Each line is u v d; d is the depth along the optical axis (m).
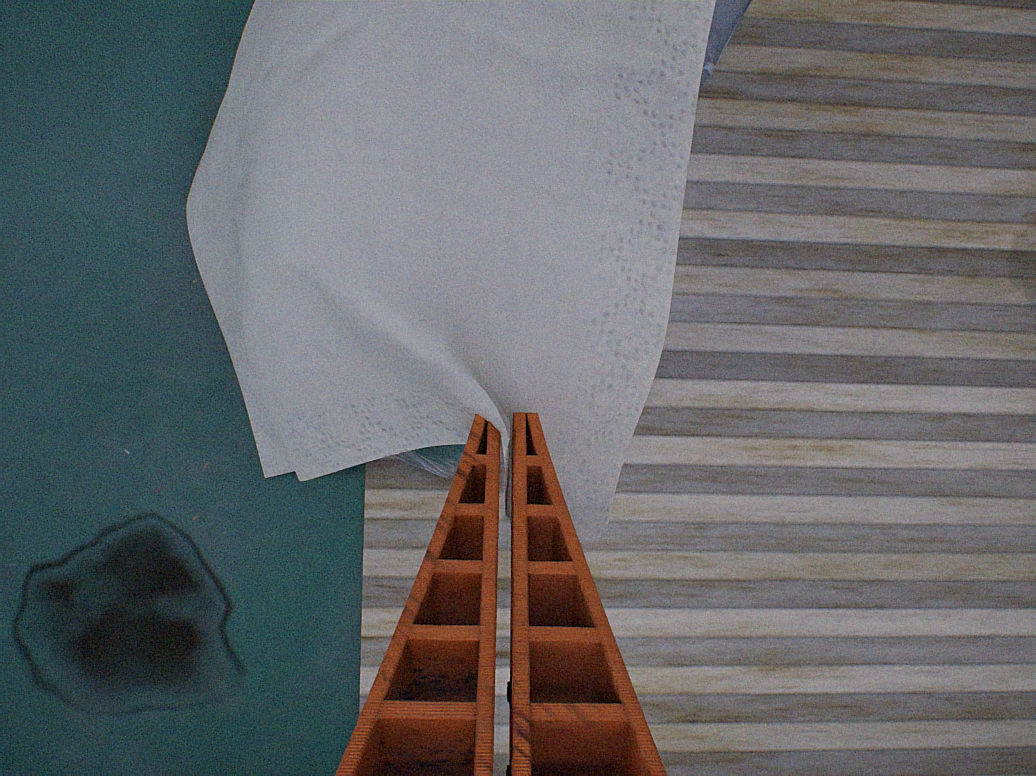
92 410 0.257
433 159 0.132
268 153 0.145
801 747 0.270
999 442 0.278
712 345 0.271
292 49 0.149
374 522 0.262
